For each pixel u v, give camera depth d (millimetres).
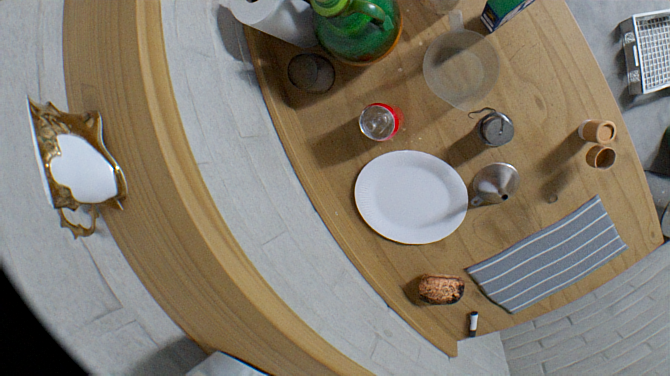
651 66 1497
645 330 285
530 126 617
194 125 300
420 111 629
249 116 462
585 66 650
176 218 62
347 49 504
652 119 1410
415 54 663
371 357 191
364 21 497
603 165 524
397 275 505
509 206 564
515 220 553
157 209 61
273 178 423
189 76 341
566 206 557
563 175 581
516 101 633
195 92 340
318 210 480
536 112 625
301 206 446
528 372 316
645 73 1482
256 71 560
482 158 599
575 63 653
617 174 573
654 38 1542
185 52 357
